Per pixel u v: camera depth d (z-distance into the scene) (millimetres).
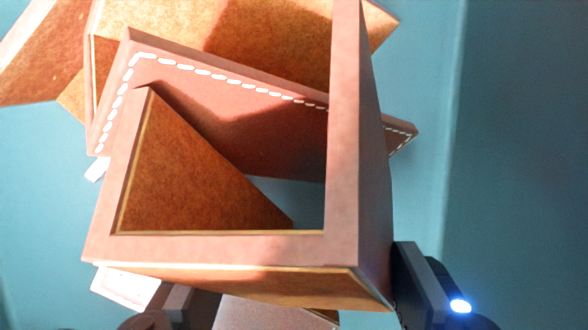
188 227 89
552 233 118
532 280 128
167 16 117
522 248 133
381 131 109
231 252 58
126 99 84
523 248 133
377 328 223
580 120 105
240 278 69
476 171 166
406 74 181
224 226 106
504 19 141
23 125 189
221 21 124
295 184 197
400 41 176
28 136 190
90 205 201
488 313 158
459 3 171
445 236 201
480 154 162
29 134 190
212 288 95
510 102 139
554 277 117
